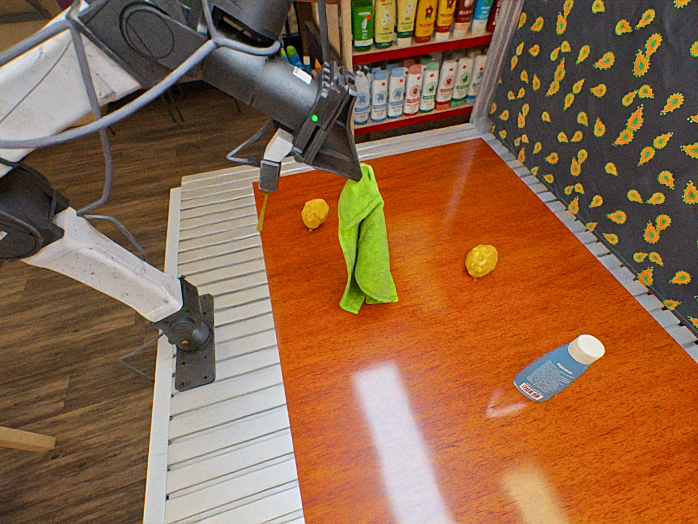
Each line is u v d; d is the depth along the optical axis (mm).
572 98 756
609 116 684
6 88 250
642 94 615
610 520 461
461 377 587
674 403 554
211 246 800
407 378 587
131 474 1246
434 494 483
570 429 532
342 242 479
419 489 487
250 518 471
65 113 276
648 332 633
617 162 691
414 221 826
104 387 1448
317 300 690
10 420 1371
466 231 802
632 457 507
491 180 919
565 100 775
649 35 581
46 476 1247
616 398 560
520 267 733
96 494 1209
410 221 827
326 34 742
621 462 503
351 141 371
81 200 2215
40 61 246
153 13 241
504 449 517
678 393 563
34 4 2369
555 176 858
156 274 483
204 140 2633
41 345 1575
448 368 597
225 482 498
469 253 709
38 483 1234
